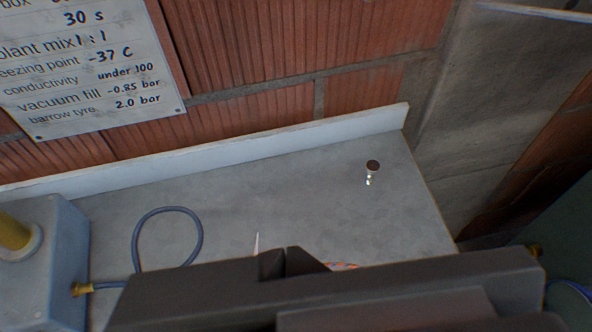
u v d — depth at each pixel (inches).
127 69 20.43
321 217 25.25
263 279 3.79
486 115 30.89
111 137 24.63
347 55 23.50
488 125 32.21
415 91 27.63
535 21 23.60
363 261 23.80
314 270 5.05
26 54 18.47
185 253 24.28
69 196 25.86
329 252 24.12
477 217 52.89
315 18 20.78
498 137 34.26
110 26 18.28
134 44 19.33
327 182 26.47
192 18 19.15
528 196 50.83
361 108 27.92
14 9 16.68
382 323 3.05
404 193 25.95
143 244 24.62
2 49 18.00
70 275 21.34
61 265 20.63
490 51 24.85
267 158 27.49
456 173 38.22
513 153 37.52
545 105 31.72
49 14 17.19
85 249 23.58
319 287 3.33
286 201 25.85
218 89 23.30
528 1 22.16
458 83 26.76
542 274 3.17
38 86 20.04
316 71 24.24
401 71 25.71
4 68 18.79
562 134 38.59
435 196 41.62
